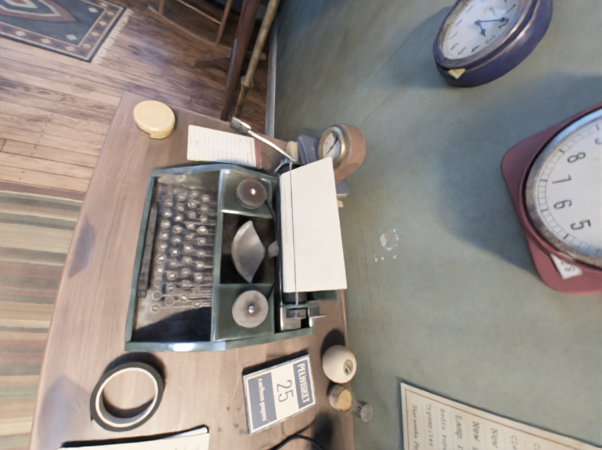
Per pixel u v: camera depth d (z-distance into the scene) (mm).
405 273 403
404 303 395
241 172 371
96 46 1083
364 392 446
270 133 1363
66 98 949
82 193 885
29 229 759
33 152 830
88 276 302
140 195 370
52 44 968
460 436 272
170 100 1222
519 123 265
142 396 292
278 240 356
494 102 294
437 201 363
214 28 1570
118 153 370
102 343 288
